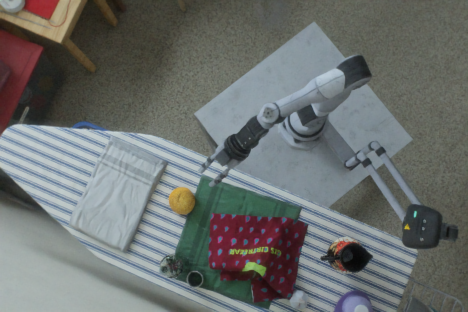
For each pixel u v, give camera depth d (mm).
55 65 2326
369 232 1339
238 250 1316
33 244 1468
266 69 1486
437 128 2257
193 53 2321
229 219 1342
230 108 1474
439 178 2230
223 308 1321
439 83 2283
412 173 2235
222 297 1325
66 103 2303
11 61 1997
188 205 1323
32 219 1889
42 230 1752
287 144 1452
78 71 2321
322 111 1179
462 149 2244
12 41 2009
